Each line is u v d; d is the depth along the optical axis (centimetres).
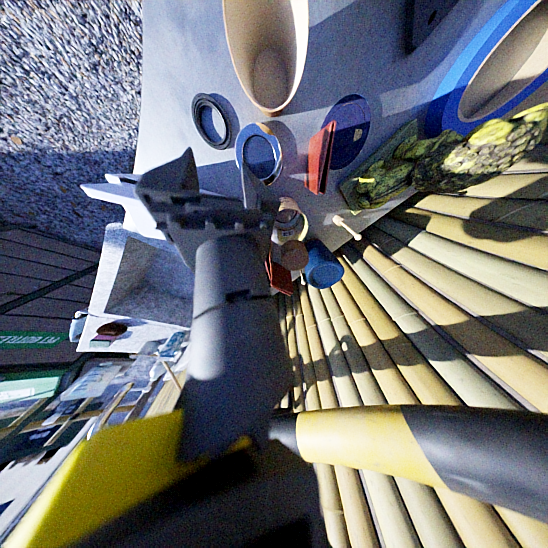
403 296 28.1
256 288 8.4
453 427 11.2
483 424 10.7
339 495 22.8
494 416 10.7
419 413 12.4
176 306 78.4
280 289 33.4
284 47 16.6
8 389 83.6
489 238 24.1
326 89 19.8
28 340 84.8
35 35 67.7
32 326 87.7
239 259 9.0
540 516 9.6
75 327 70.6
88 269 113.1
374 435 13.3
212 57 18.1
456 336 21.2
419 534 18.2
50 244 110.8
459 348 20.9
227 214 9.0
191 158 11.5
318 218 31.8
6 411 400.8
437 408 12.2
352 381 26.9
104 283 49.8
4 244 101.0
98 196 16.8
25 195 102.1
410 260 30.0
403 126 22.3
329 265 25.5
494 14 18.7
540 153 26.7
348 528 21.2
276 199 11.6
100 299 55.1
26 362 81.6
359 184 23.6
